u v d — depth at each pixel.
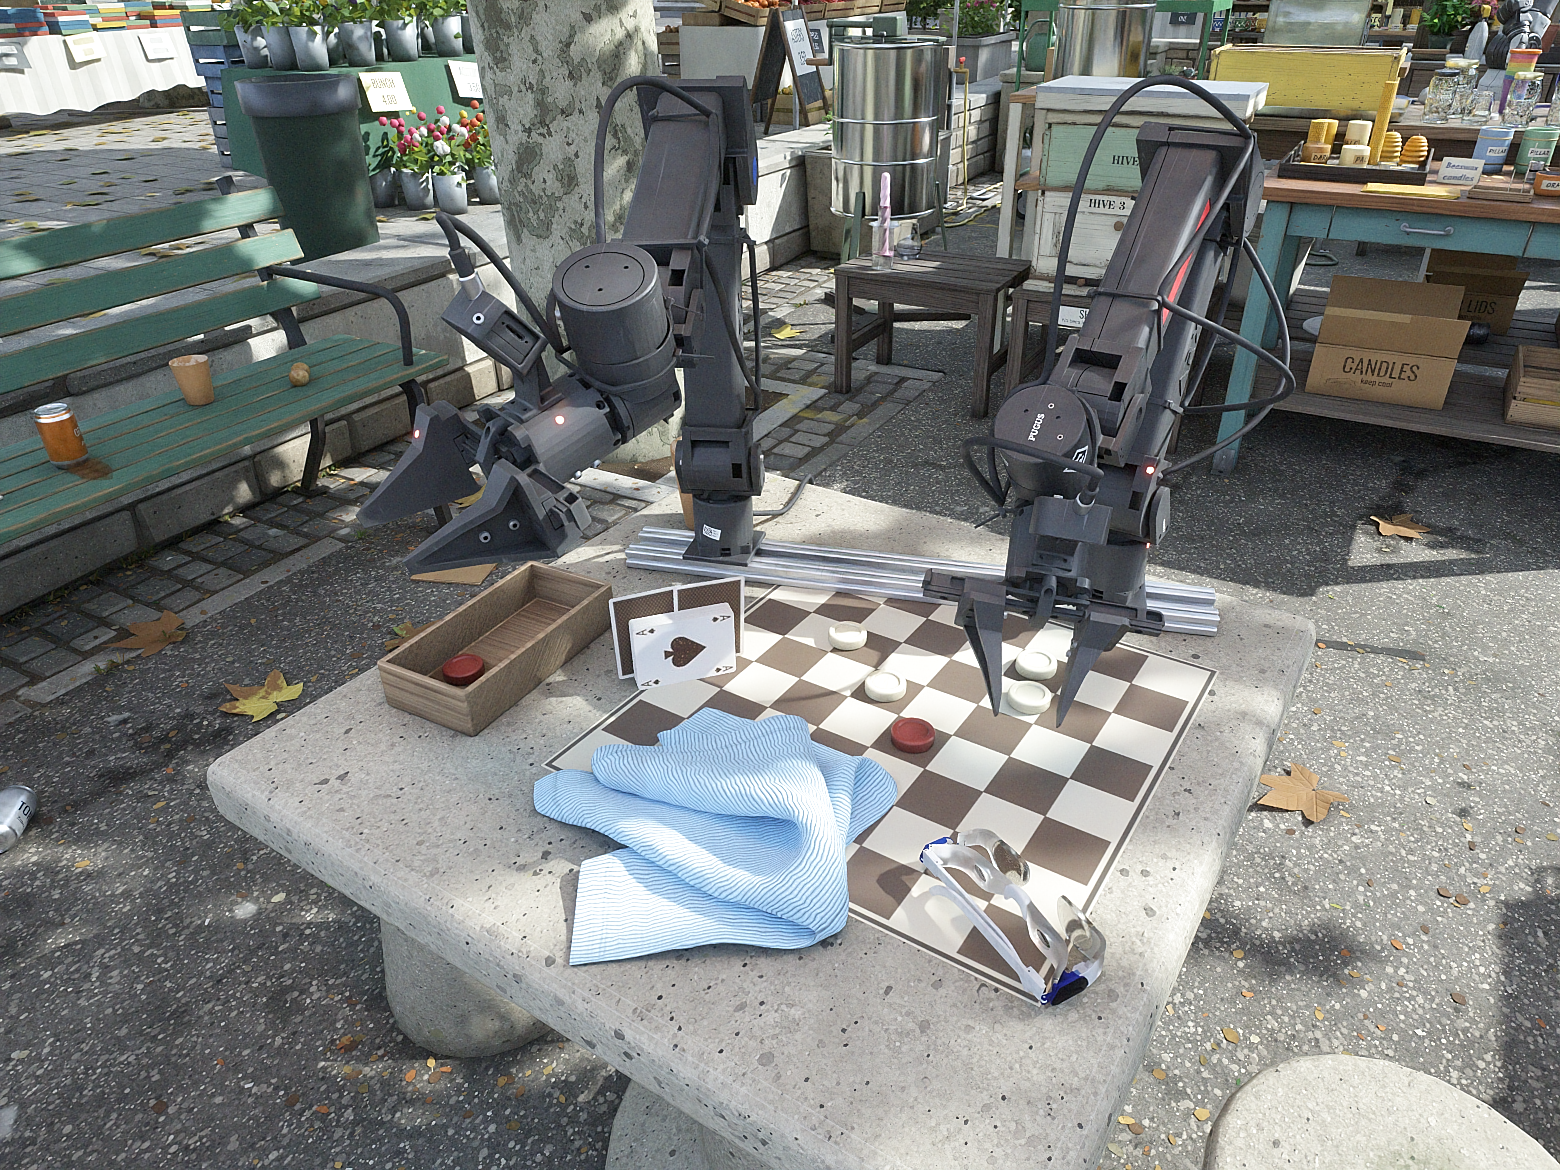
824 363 3.940
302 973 1.585
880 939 0.695
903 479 3.046
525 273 3.008
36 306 2.235
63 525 2.526
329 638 2.368
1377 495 2.919
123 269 2.378
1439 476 3.019
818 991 0.661
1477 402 2.907
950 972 0.672
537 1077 1.433
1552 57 4.523
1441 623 2.365
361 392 2.441
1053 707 0.906
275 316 2.889
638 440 3.163
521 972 0.688
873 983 0.666
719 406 0.990
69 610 2.500
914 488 2.994
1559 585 2.499
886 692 0.909
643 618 0.916
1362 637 2.321
